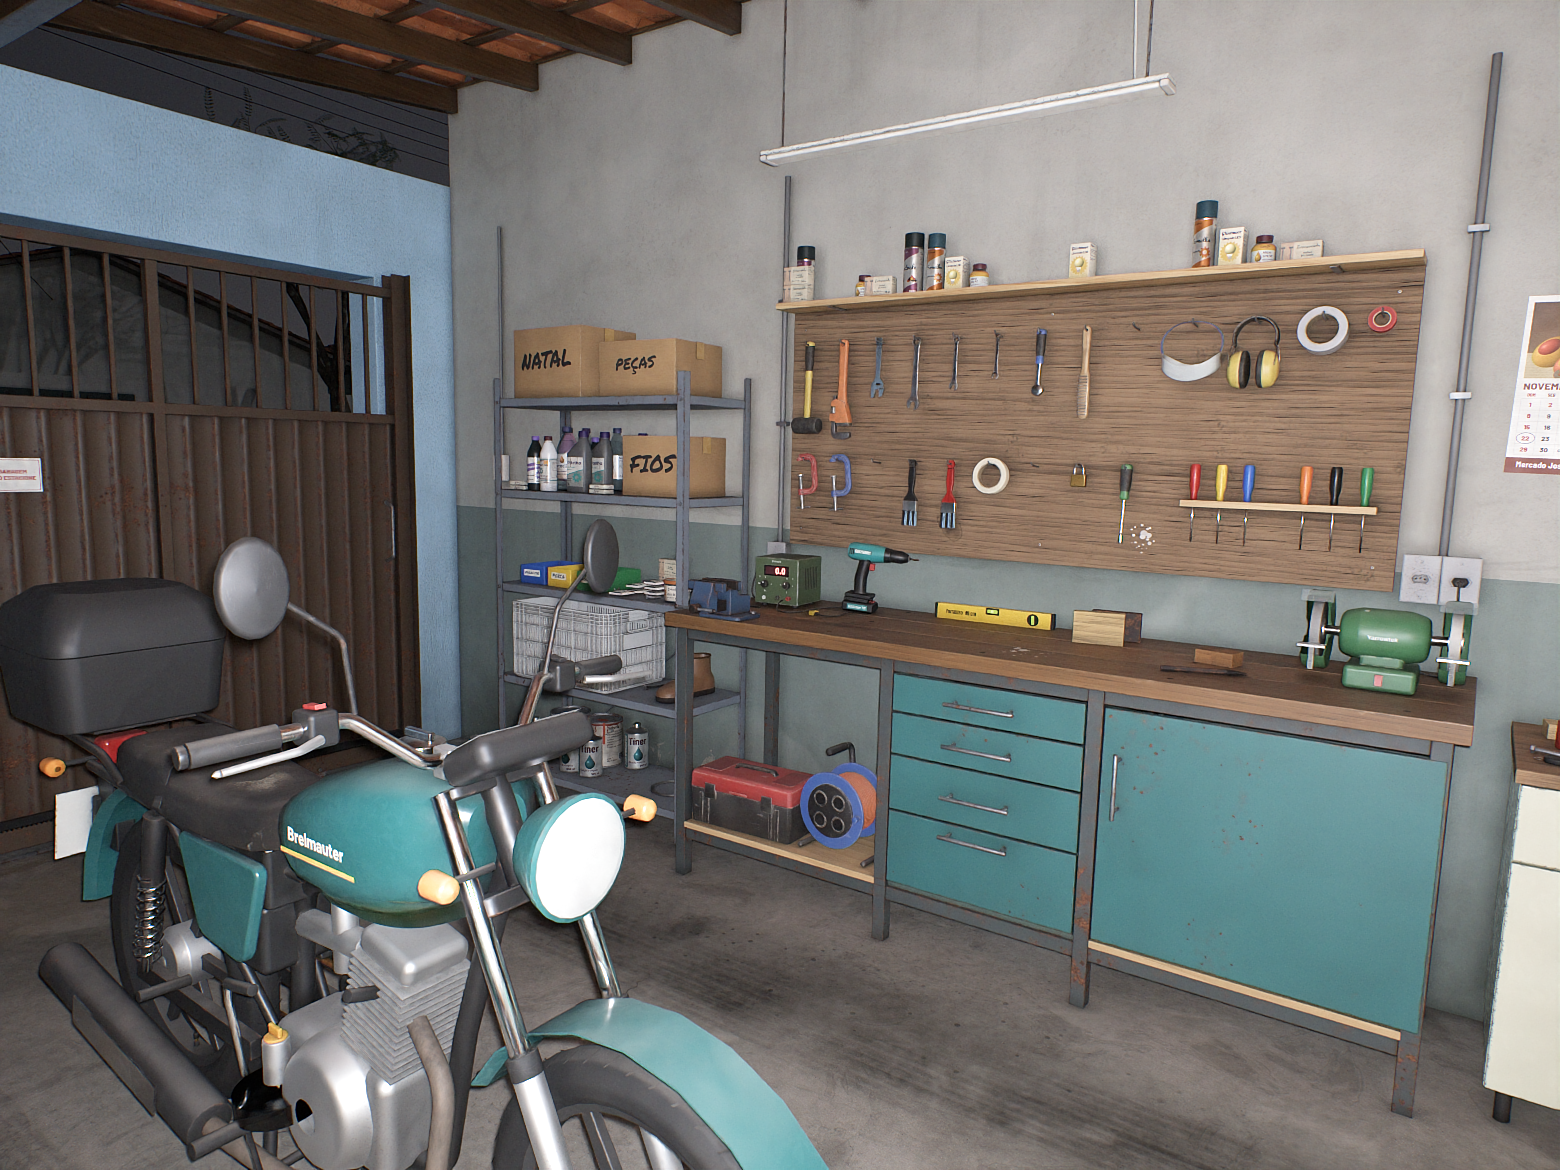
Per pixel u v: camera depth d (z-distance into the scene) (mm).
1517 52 2372
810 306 3390
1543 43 2343
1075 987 2625
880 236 3381
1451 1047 2479
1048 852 2631
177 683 2165
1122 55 2882
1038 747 2619
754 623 3103
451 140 4590
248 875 1713
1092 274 2941
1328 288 2611
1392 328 2538
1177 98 2808
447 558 4812
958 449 3253
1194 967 2441
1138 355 2901
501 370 4520
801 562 3408
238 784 1851
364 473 4338
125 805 2206
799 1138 1264
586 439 3803
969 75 3149
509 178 4394
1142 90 2413
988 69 3112
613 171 4041
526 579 4091
